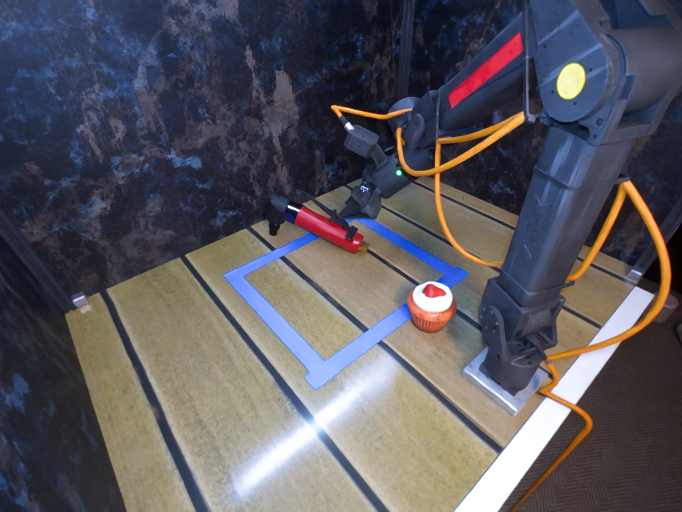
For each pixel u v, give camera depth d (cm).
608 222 33.7
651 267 193.1
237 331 57.9
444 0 72.5
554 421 45.9
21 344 36.5
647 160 58.6
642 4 26.1
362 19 73.3
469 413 46.6
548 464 120.2
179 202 67.2
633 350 153.1
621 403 135.5
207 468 42.4
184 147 62.9
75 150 53.0
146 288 66.1
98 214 59.2
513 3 63.4
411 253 71.7
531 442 44.0
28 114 47.8
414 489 40.2
